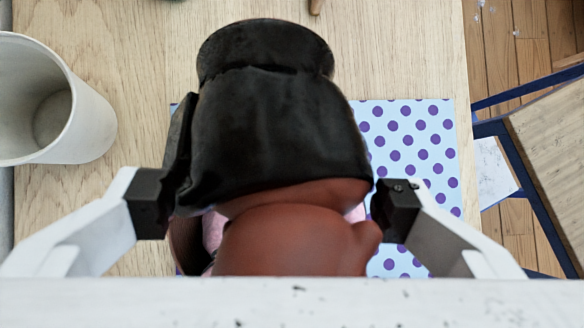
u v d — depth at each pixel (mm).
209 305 59
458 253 92
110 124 393
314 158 104
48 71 358
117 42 427
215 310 58
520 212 1358
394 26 491
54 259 72
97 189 411
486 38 1390
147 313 56
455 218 97
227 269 92
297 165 102
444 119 489
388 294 64
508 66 1398
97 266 89
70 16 420
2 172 403
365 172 106
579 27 1467
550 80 880
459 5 510
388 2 492
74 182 407
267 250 90
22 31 410
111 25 427
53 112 406
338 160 104
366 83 477
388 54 486
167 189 103
